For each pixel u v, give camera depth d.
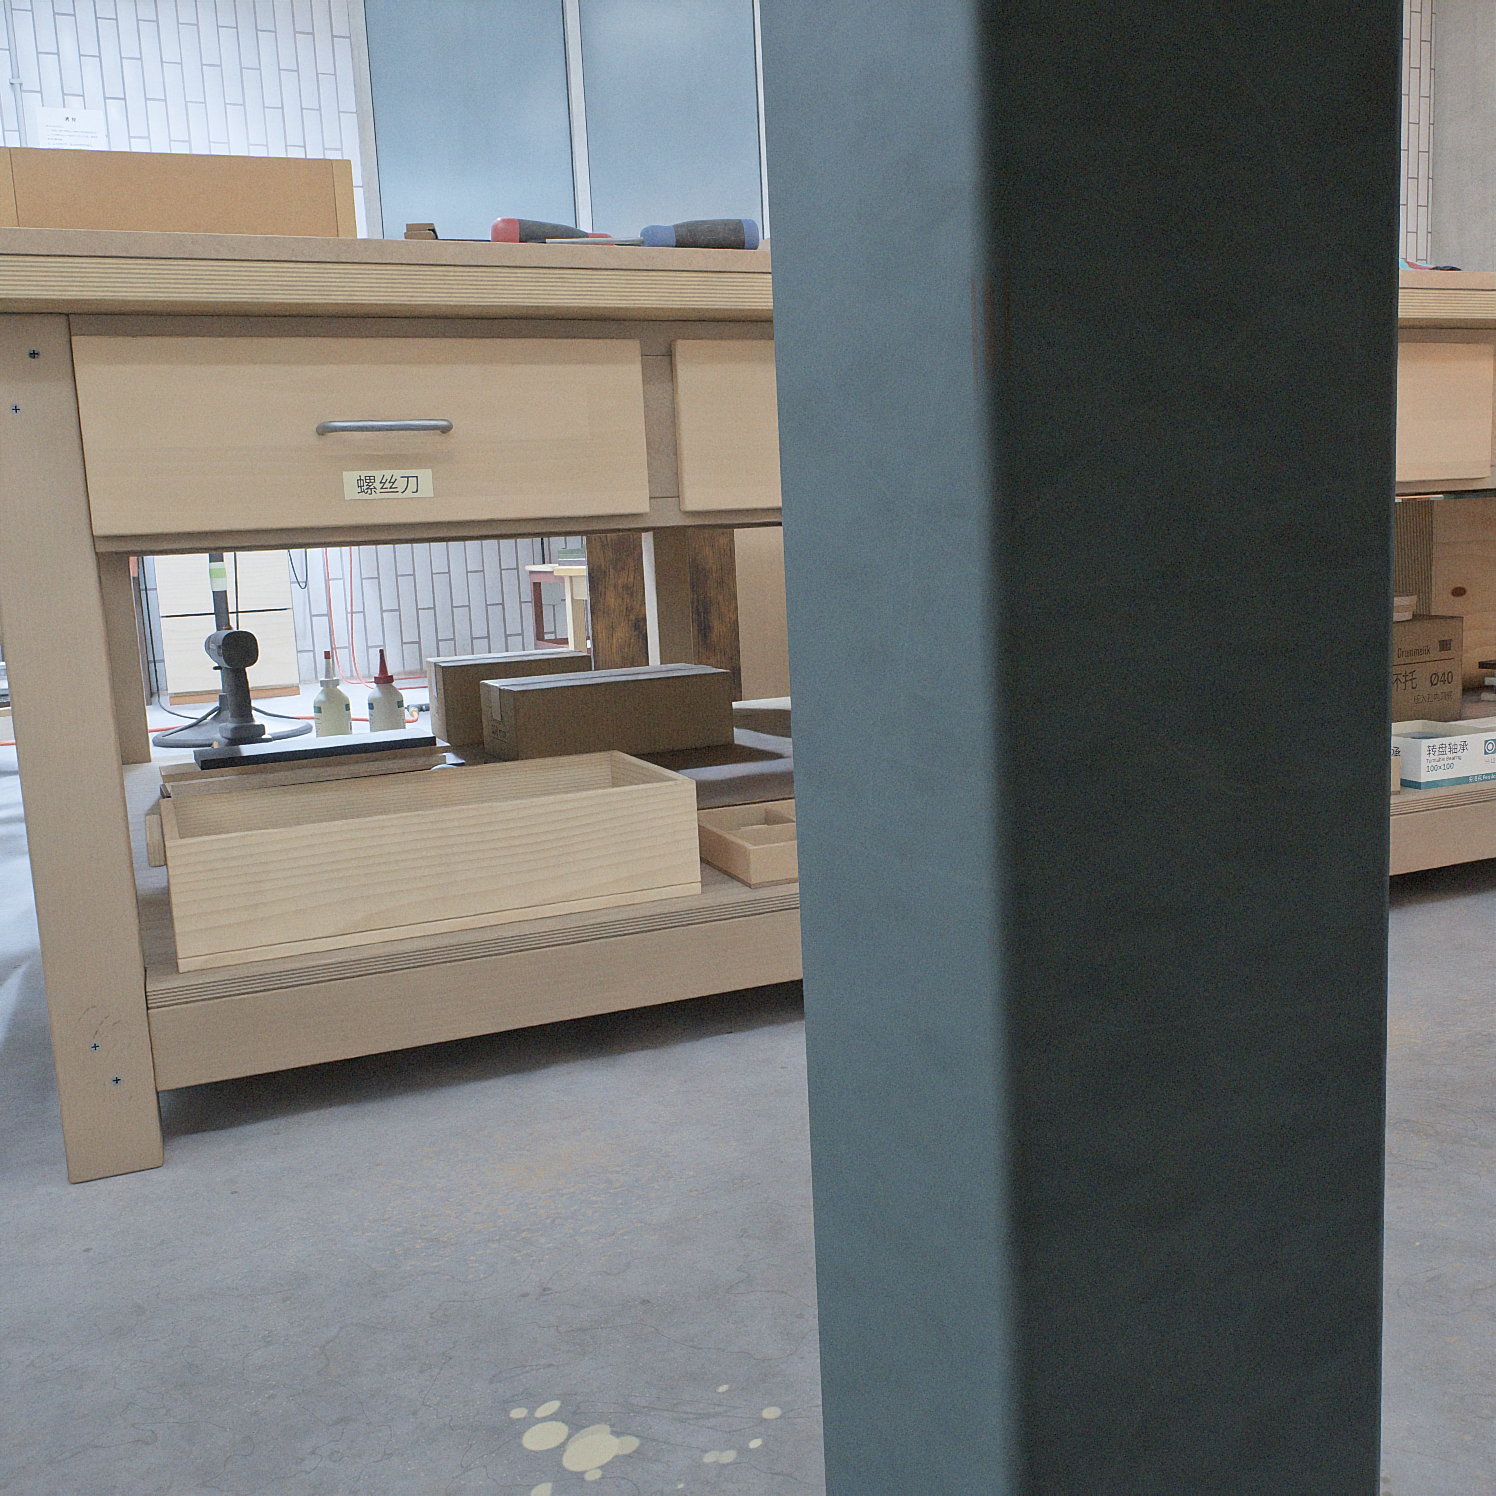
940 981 0.119
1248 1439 0.125
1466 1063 1.251
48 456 1.075
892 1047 0.129
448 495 1.178
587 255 1.151
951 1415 0.125
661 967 1.315
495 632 5.702
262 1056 1.188
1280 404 0.114
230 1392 0.848
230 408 1.107
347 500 1.148
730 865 1.417
